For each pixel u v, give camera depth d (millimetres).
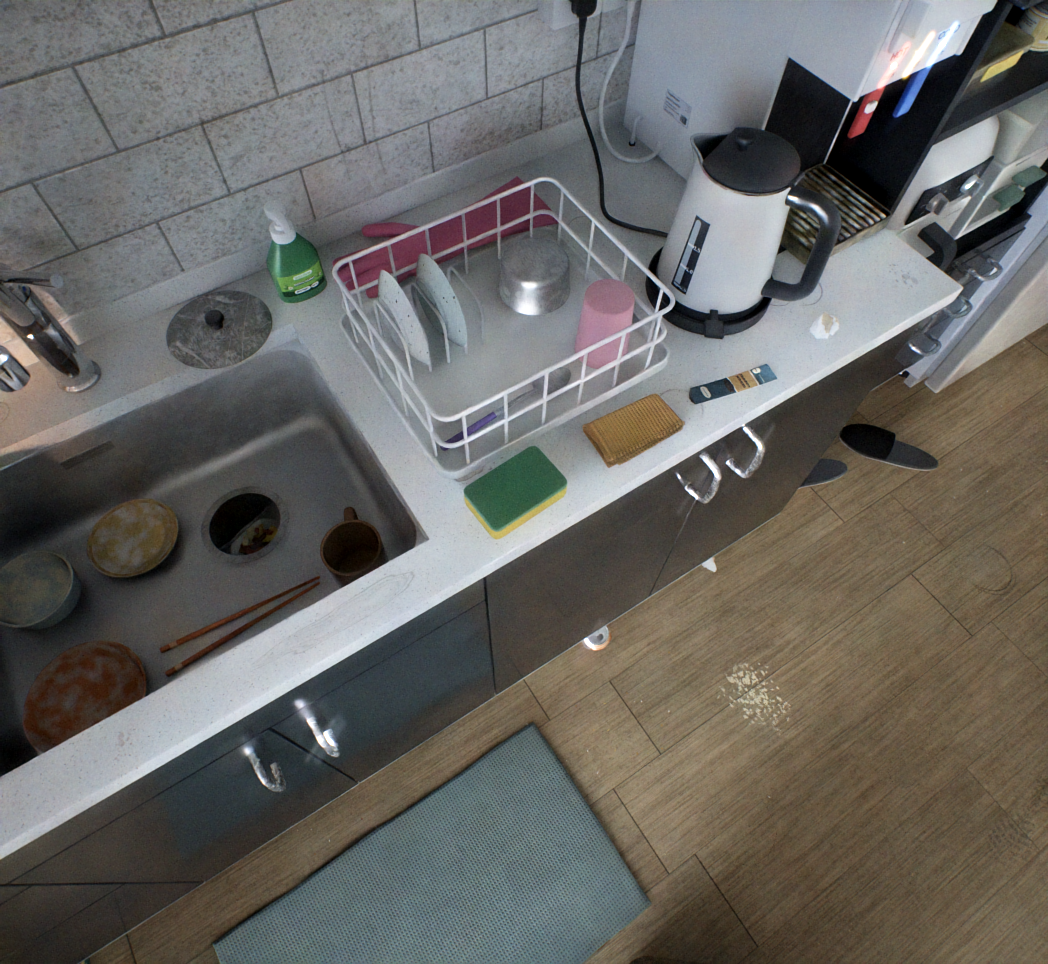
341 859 1418
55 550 1032
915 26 736
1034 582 1729
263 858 1424
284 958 1337
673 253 939
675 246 930
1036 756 1528
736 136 824
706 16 951
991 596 1711
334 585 1008
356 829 1451
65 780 694
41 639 966
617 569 1241
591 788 1492
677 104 1075
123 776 697
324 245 1070
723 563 1751
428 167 1074
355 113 943
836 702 1583
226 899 1388
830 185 1081
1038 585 1725
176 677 942
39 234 838
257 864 1419
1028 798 1486
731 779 1502
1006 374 2052
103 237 883
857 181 1123
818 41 830
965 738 1546
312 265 974
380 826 1449
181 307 1006
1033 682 1607
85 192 831
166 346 970
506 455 884
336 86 901
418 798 1481
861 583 1726
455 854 1426
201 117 840
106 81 759
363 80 915
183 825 983
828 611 1690
